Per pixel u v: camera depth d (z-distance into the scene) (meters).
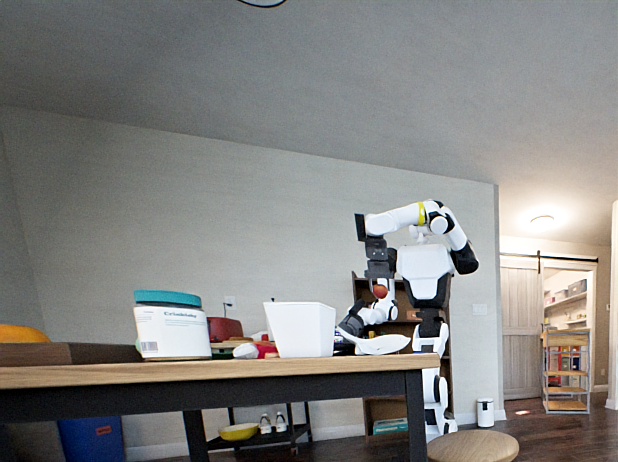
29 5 1.222
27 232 1.766
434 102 1.760
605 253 4.357
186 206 1.986
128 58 1.448
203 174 1.995
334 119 1.861
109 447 1.867
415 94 1.702
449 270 1.337
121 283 1.925
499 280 2.762
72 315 1.868
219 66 1.502
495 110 1.833
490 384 2.852
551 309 6.099
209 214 2.029
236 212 2.076
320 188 2.221
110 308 1.922
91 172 1.824
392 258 1.327
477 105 1.792
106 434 1.850
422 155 2.227
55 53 1.413
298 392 0.457
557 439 2.217
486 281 2.722
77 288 1.862
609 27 1.380
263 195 2.114
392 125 1.926
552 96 1.746
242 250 2.111
